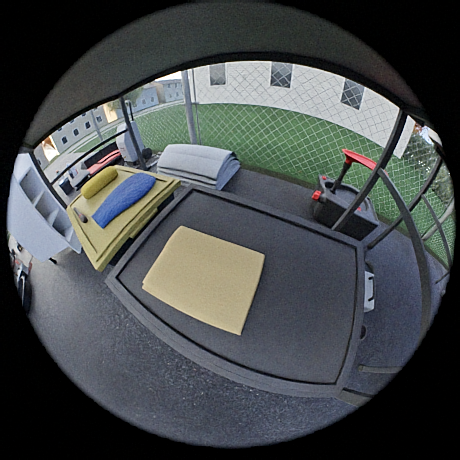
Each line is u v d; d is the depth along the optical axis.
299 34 0.068
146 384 0.240
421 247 0.091
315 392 0.099
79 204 0.408
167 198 0.459
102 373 0.203
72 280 0.455
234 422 0.160
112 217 0.339
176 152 0.916
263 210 0.349
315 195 0.643
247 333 0.188
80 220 0.347
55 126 0.194
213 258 0.262
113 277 0.230
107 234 0.311
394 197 0.189
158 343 0.365
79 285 0.449
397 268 0.476
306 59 0.160
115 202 0.366
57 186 1.321
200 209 0.363
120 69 0.138
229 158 0.875
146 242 0.298
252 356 0.163
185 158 0.879
